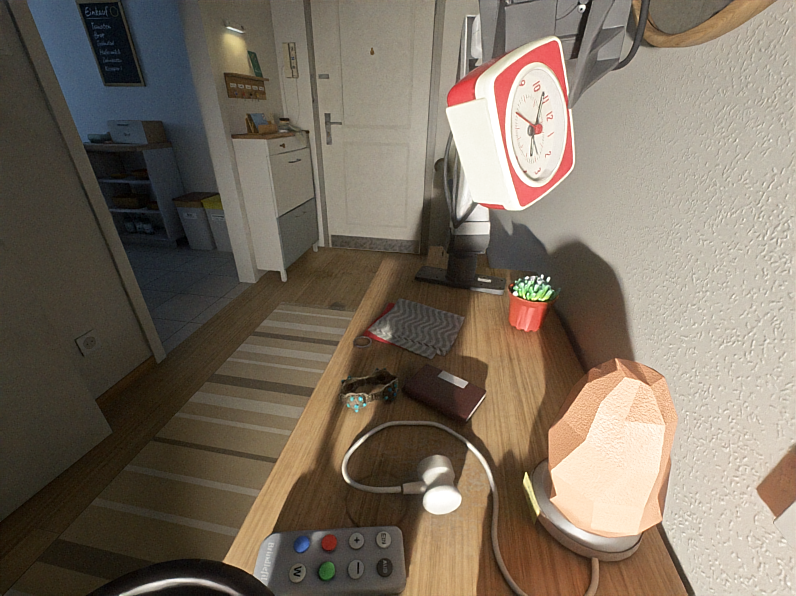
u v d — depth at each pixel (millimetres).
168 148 3059
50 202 1239
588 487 271
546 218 859
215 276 2707
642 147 445
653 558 303
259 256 2568
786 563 221
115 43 2766
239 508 1130
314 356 1831
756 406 252
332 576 275
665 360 358
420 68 2457
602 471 264
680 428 327
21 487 1121
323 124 2759
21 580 953
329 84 2613
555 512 315
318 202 3112
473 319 649
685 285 340
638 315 415
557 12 292
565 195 731
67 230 1304
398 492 353
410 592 280
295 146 2532
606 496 264
